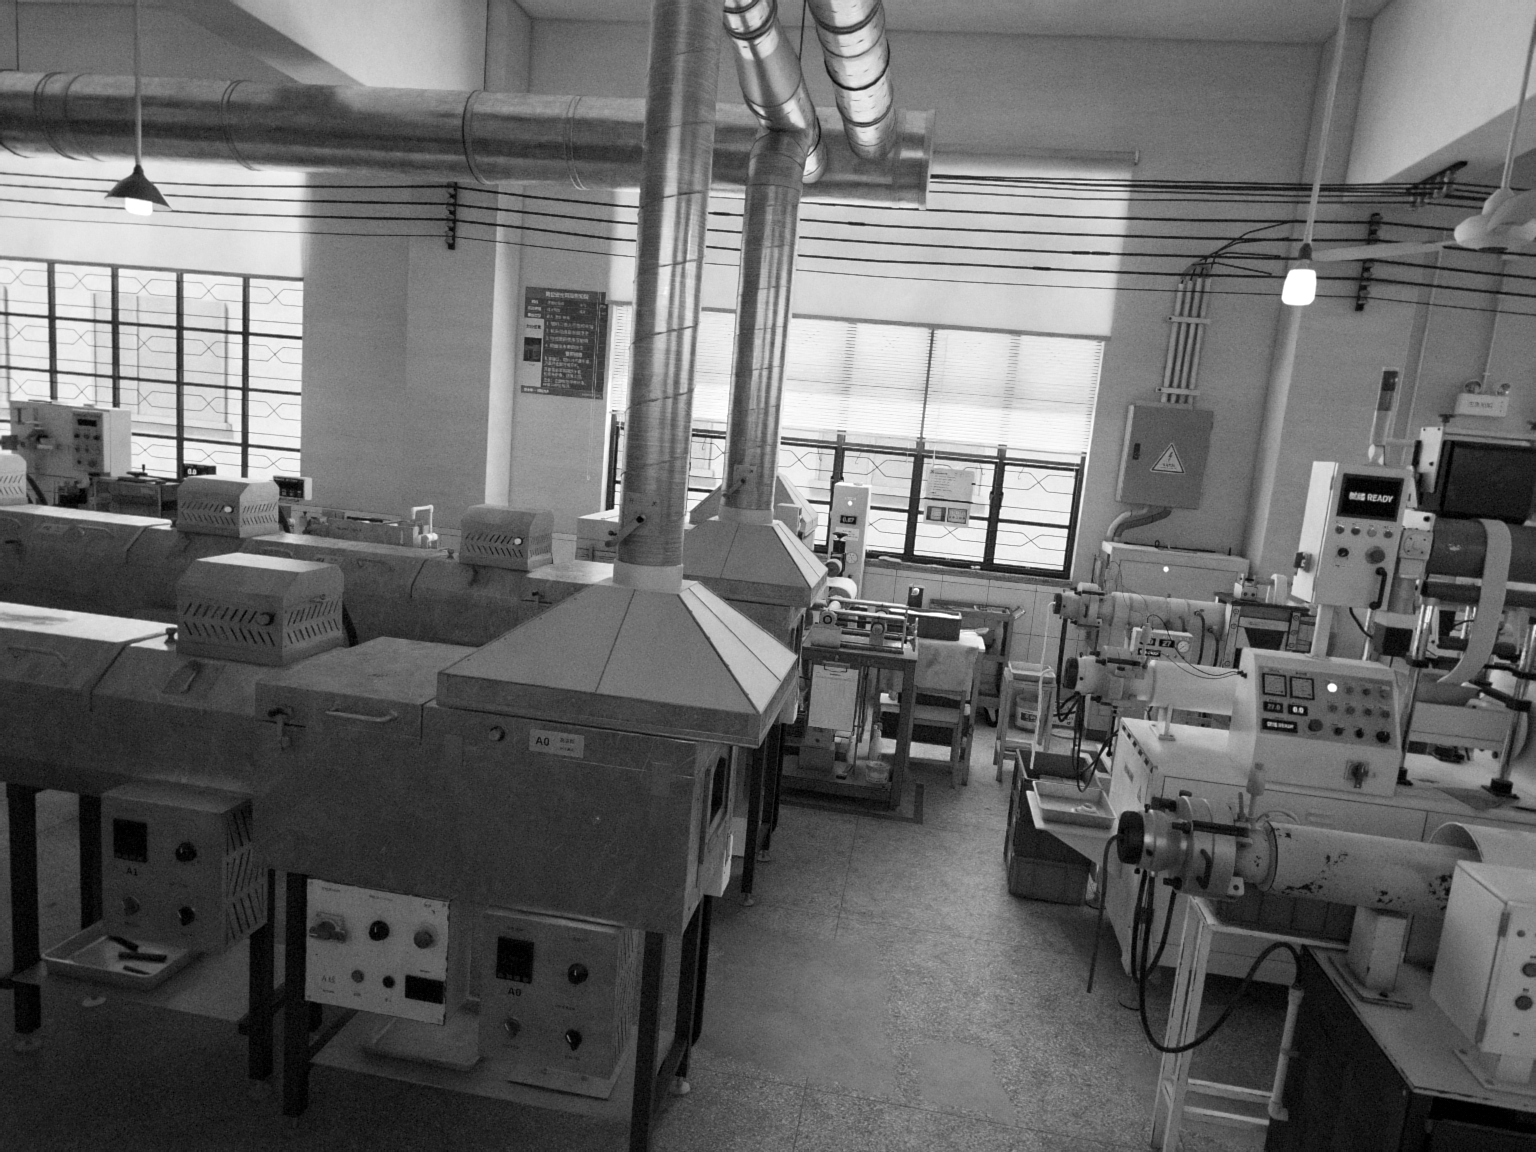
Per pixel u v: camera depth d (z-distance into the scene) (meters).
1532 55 3.568
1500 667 3.304
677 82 2.060
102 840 2.278
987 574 6.573
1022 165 6.188
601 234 6.683
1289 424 5.833
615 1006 2.151
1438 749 3.637
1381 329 5.688
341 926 2.234
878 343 6.542
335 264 7.002
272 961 2.485
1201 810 2.131
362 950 2.241
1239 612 5.031
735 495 3.657
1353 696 3.202
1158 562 6.063
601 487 6.926
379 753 2.172
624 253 6.646
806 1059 2.862
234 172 6.991
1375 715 3.173
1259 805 3.211
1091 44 6.062
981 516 6.703
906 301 6.408
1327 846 2.095
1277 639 5.041
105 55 7.053
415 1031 2.547
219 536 3.985
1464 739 3.362
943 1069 2.872
